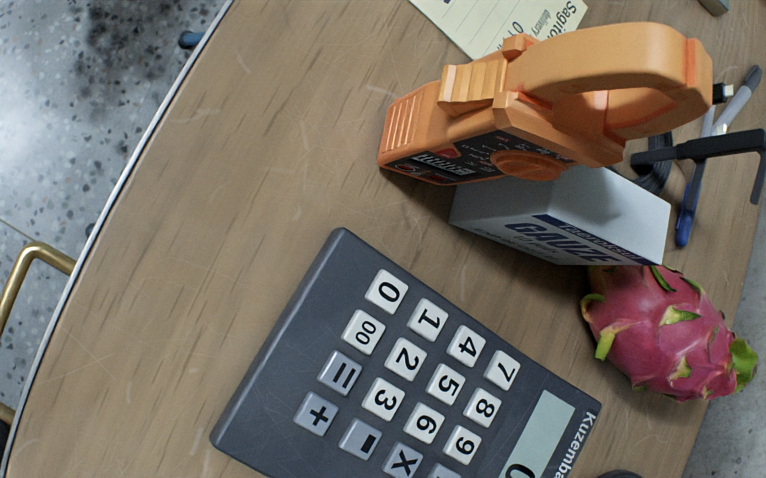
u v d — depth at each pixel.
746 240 0.486
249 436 0.281
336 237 0.305
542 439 0.338
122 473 0.268
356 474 0.300
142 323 0.277
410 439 0.313
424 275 0.342
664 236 0.309
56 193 0.937
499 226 0.322
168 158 0.284
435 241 0.346
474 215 0.326
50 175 0.933
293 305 0.295
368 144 0.330
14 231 0.902
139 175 0.278
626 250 0.297
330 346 0.299
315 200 0.316
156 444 0.277
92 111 0.966
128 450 0.270
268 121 0.306
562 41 0.192
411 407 0.314
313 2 0.318
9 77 0.894
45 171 0.929
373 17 0.333
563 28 0.391
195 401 0.286
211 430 0.289
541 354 0.377
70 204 0.948
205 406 0.288
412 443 0.313
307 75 0.316
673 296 0.341
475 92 0.228
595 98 0.227
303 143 0.314
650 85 0.176
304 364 0.294
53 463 0.253
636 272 0.357
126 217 0.275
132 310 0.275
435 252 0.346
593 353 0.397
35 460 0.248
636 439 0.417
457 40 0.354
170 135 0.285
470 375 0.328
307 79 0.316
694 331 0.330
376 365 0.308
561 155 0.242
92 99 0.965
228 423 0.278
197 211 0.290
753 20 0.521
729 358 0.324
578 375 0.391
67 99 0.945
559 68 0.191
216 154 0.294
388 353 0.311
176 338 0.284
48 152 0.931
